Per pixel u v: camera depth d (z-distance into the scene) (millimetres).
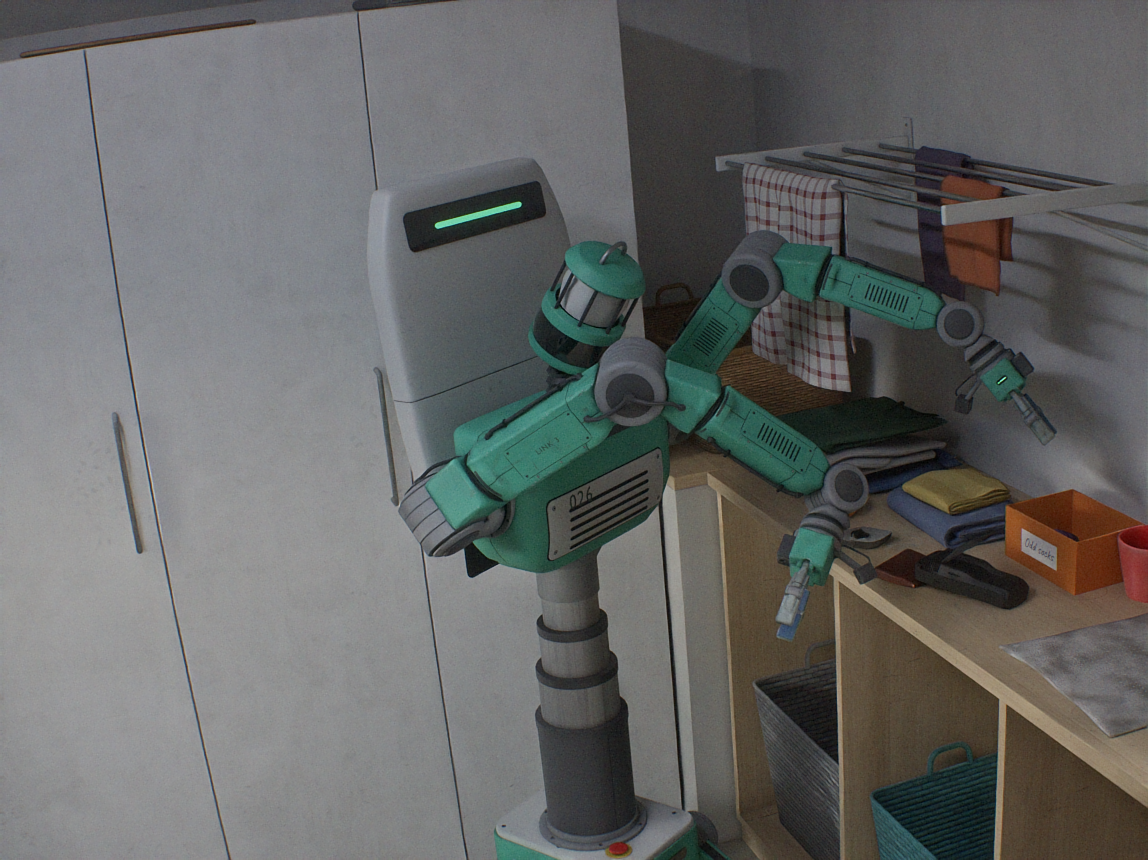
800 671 3084
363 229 2684
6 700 2668
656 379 2001
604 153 2800
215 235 2597
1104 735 1804
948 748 2620
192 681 2784
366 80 2618
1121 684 1920
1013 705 1952
